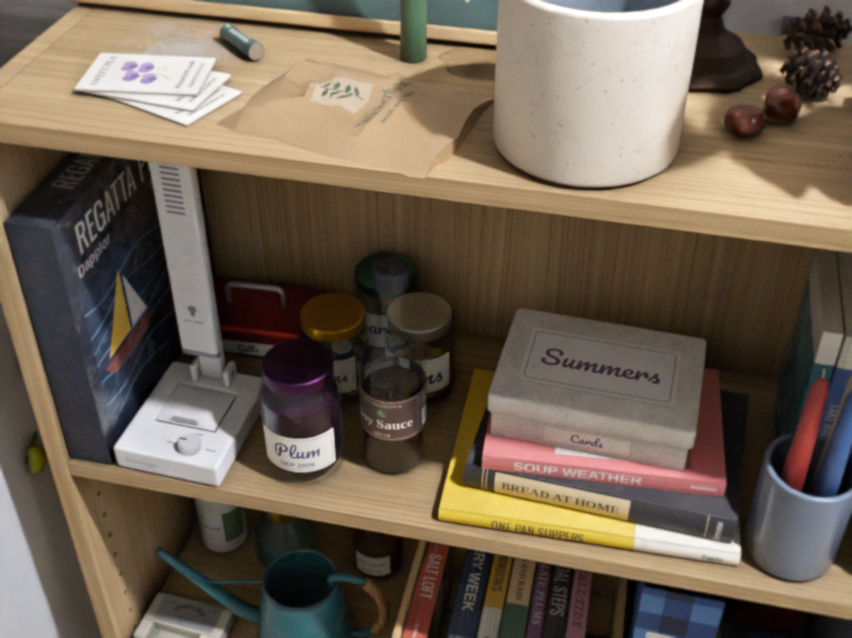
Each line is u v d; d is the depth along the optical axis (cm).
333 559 134.9
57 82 85.8
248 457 104.7
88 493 109.5
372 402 97.3
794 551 90.9
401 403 96.8
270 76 86.8
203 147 78.1
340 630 120.5
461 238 112.2
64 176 93.1
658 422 92.5
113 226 97.2
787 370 105.3
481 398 109.0
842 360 90.3
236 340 114.6
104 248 96.1
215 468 100.0
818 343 90.7
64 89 84.9
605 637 125.9
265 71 87.5
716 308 110.3
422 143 77.1
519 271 113.1
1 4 112.4
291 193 113.6
